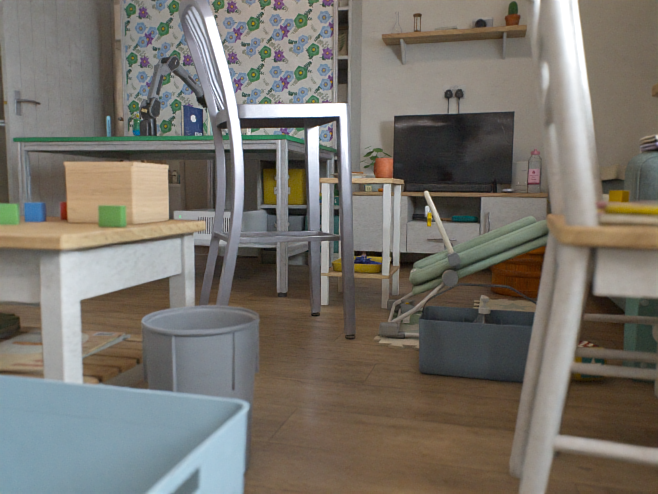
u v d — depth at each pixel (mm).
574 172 639
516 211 3300
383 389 1450
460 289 2923
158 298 2620
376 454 1095
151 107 2773
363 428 1213
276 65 3559
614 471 1042
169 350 931
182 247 1295
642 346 1520
